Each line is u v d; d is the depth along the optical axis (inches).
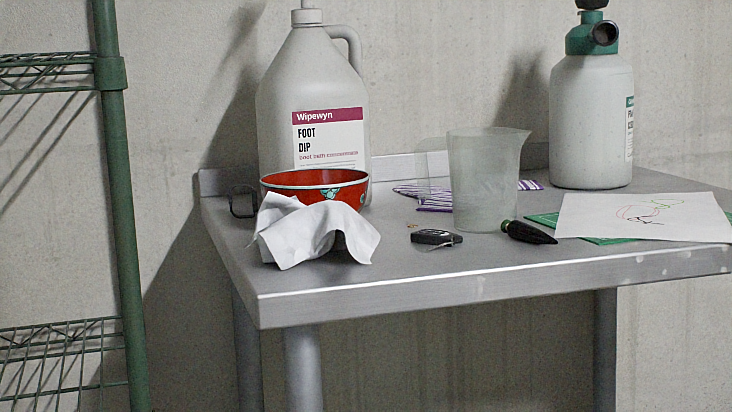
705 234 44.16
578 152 55.97
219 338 62.25
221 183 59.36
